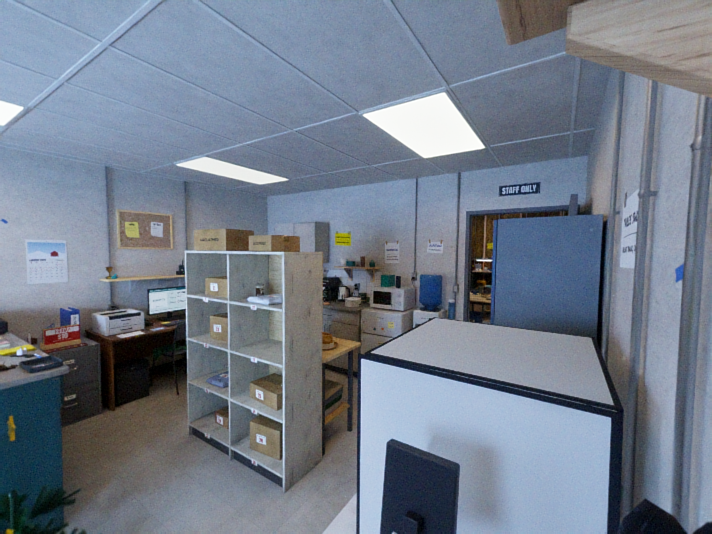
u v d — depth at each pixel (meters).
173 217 4.300
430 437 0.813
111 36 1.417
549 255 1.574
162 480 2.271
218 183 4.532
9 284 3.071
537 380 0.729
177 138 2.706
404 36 1.394
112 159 3.380
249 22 1.319
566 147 2.862
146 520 1.944
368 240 4.514
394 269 4.305
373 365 0.899
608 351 1.278
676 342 0.551
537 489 0.684
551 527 0.673
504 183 3.515
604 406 0.614
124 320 3.385
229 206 5.007
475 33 1.374
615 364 1.114
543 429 0.673
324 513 1.993
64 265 3.388
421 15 1.271
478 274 12.562
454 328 1.209
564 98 1.952
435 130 2.430
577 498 0.646
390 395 0.872
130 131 2.563
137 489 2.190
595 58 0.164
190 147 2.940
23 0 1.236
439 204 3.925
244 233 2.667
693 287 0.431
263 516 1.969
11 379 1.711
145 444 2.683
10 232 3.063
